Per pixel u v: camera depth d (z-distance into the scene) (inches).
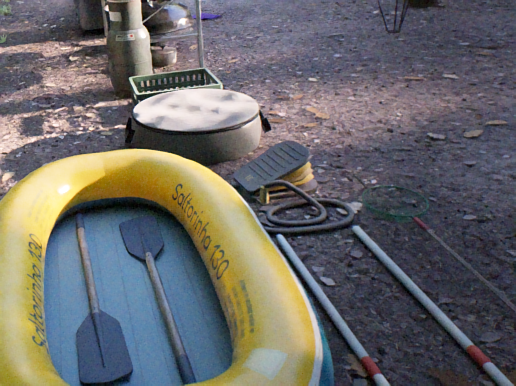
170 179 74.53
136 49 122.62
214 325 57.41
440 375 48.86
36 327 52.06
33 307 54.62
